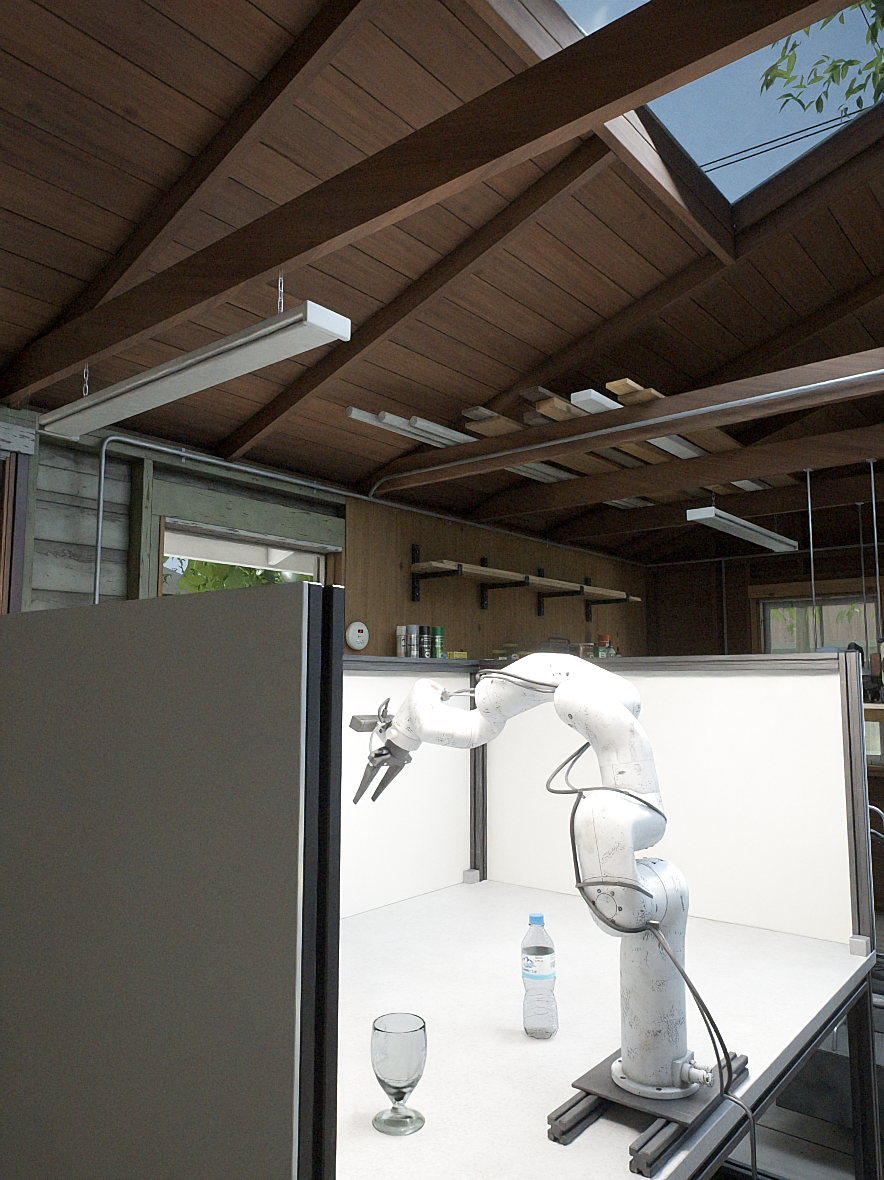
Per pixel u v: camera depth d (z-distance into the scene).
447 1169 1.075
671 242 3.050
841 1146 2.597
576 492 4.424
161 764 0.743
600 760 1.309
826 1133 2.672
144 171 2.228
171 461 3.335
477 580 4.665
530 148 1.491
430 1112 1.218
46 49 1.875
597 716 1.292
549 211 2.614
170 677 0.746
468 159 1.563
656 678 2.370
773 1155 2.546
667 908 1.216
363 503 4.152
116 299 2.365
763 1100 1.377
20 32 1.828
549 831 2.543
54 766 0.859
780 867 2.122
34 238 2.343
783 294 3.562
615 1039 1.469
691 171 2.810
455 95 2.247
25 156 2.104
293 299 2.837
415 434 3.703
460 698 2.684
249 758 0.670
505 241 2.692
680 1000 1.222
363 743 2.327
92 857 0.801
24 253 2.383
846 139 2.850
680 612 6.397
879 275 3.599
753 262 3.292
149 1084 0.716
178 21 1.888
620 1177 1.059
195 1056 0.681
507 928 2.135
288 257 1.883
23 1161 0.832
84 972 0.792
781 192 2.977
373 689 2.372
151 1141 0.707
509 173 2.549
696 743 2.283
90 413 2.361
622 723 1.287
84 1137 0.769
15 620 0.939
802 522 5.825
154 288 2.239
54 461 3.062
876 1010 2.769
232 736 0.685
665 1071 1.201
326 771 0.658
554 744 2.557
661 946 1.226
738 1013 1.587
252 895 0.654
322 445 3.792
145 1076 0.720
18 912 0.880
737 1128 1.290
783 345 3.835
